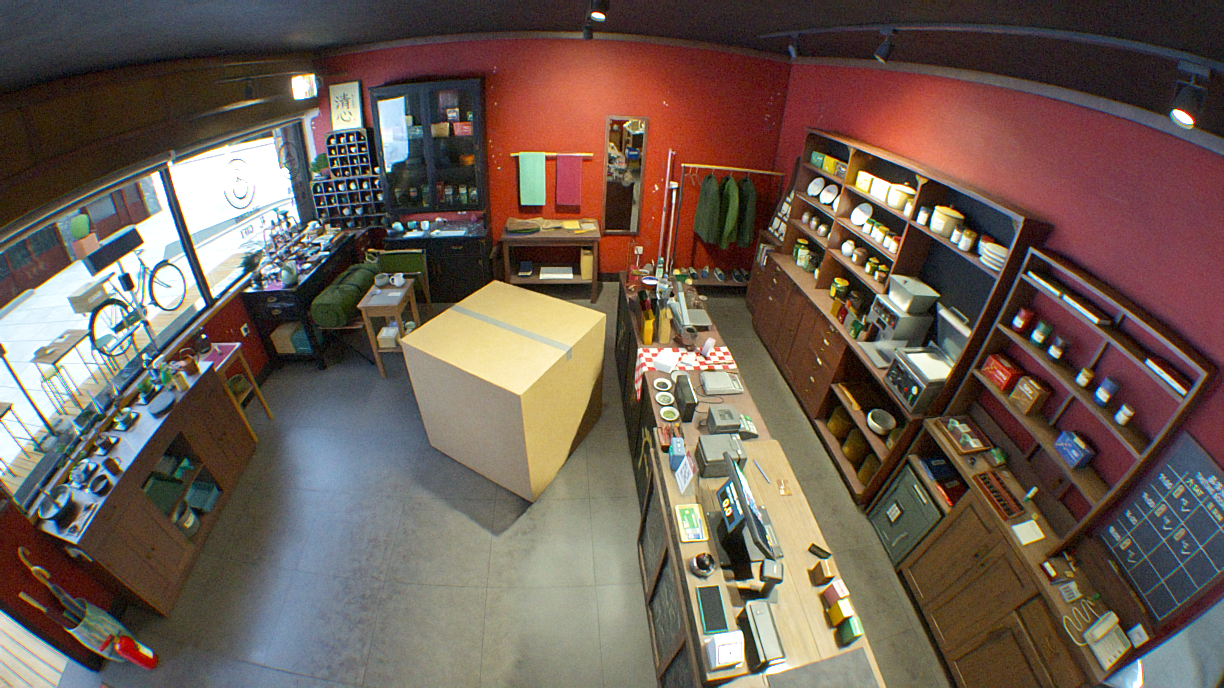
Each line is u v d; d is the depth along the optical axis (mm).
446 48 3493
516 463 2436
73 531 1055
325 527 2256
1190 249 777
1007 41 991
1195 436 755
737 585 1333
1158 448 876
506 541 2353
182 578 1701
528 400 2162
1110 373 1177
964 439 1824
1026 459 1595
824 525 2487
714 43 3644
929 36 1359
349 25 2121
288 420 2952
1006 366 1667
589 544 2377
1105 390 1115
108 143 1354
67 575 1097
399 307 3170
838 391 2910
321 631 1731
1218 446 649
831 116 3280
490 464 2603
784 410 3406
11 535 816
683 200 4636
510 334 2504
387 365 3626
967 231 1827
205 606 1646
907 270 2430
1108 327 1135
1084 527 1152
